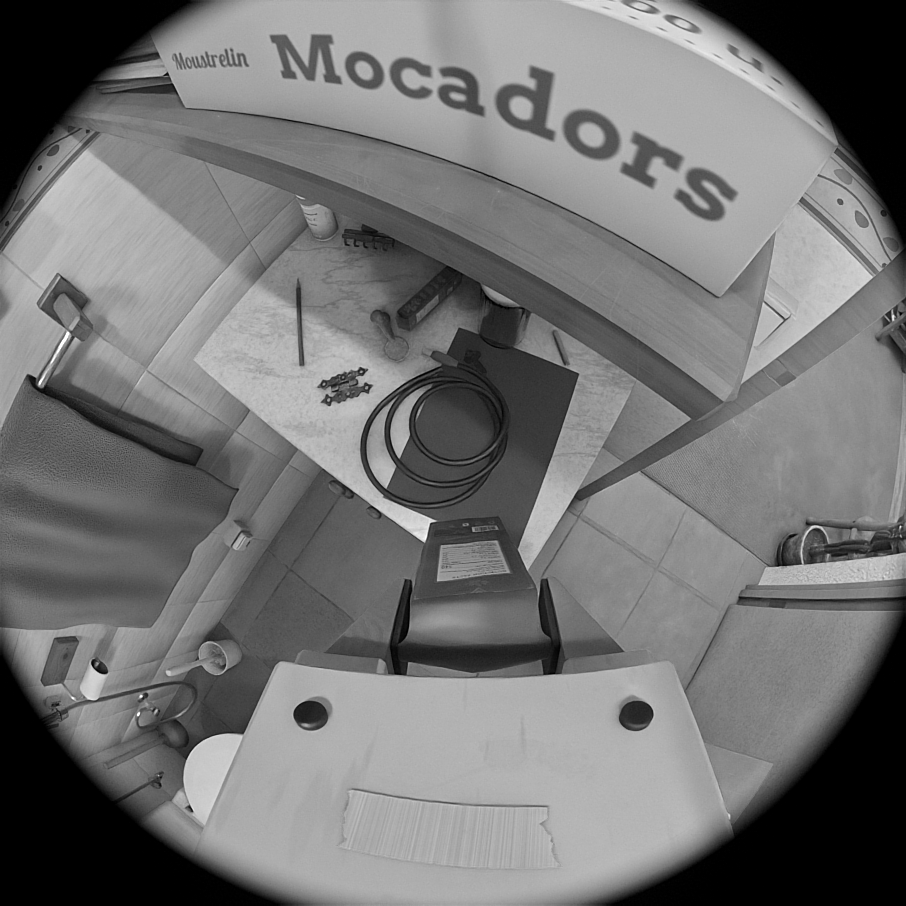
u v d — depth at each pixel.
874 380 1.448
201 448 0.713
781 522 1.298
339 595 1.297
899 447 1.343
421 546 1.336
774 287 0.282
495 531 0.178
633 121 0.068
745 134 0.054
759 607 1.045
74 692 0.616
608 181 0.087
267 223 0.603
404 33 0.072
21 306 0.292
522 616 0.105
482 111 0.087
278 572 1.318
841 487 1.316
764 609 1.013
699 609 1.240
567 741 0.056
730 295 0.097
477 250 0.107
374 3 0.065
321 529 1.356
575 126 0.078
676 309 0.096
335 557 1.331
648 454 0.801
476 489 0.511
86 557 0.477
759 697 0.789
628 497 1.357
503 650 0.102
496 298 0.460
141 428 0.537
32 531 0.355
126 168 0.327
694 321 0.095
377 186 0.109
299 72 0.096
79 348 0.407
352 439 0.538
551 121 0.080
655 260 0.100
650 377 0.106
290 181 0.126
